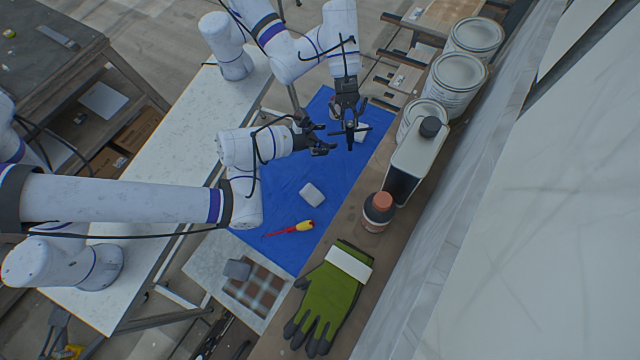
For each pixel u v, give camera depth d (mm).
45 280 824
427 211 473
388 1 2676
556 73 1266
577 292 563
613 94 806
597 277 538
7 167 457
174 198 596
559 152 935
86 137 1759
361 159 1015
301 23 2692
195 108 1356
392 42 2441
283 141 696
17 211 446
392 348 234
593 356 463
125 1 3227
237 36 1231
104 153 1901
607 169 667
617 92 792
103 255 1007
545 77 1321
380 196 403
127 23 3037
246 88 1372
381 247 516
